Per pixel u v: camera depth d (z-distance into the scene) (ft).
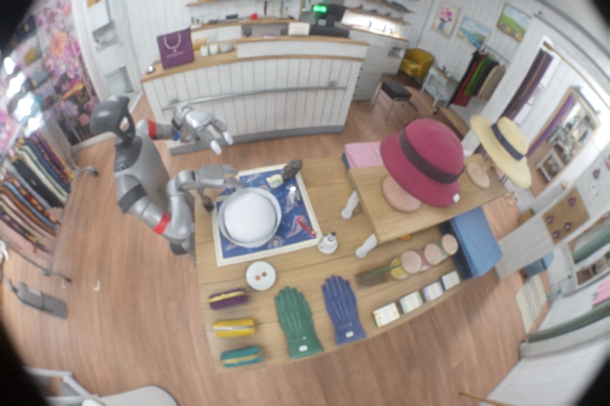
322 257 2.487
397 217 1.953
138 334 3.131
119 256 4.076
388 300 2.254
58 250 3.337
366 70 7.976
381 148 1.778
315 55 4.936
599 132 2.112
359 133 7.895
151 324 3.393
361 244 2.639
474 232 2.463
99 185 5.087
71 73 3.206
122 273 3.857
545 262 4.074
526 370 2.385
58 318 2.138
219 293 1.869
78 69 3.332
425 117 9.586
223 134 1.941
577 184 2.298
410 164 1.543
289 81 5.484
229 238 2.244
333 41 4.628
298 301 2.129
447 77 8.992
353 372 3.542
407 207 1.965
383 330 2.039
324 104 6.503
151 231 4.705
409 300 2.183
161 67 4.086
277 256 2.424
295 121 6.782
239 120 6.087
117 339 2.823
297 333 1.913
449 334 4.075
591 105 2.186
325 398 3.127
